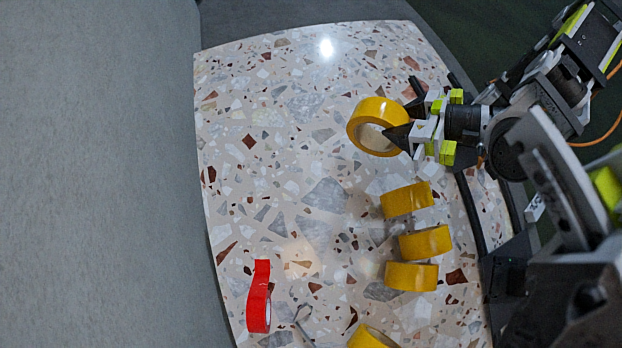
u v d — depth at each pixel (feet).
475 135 0.724
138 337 1.111
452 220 1.511
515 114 0.534
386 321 1.326
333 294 1.399
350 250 1.482
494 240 1.442
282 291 1.413
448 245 1.130
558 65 0.385
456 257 1.428
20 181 0.608
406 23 2.159
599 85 0.340
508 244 1.343
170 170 2.523
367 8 6.065
